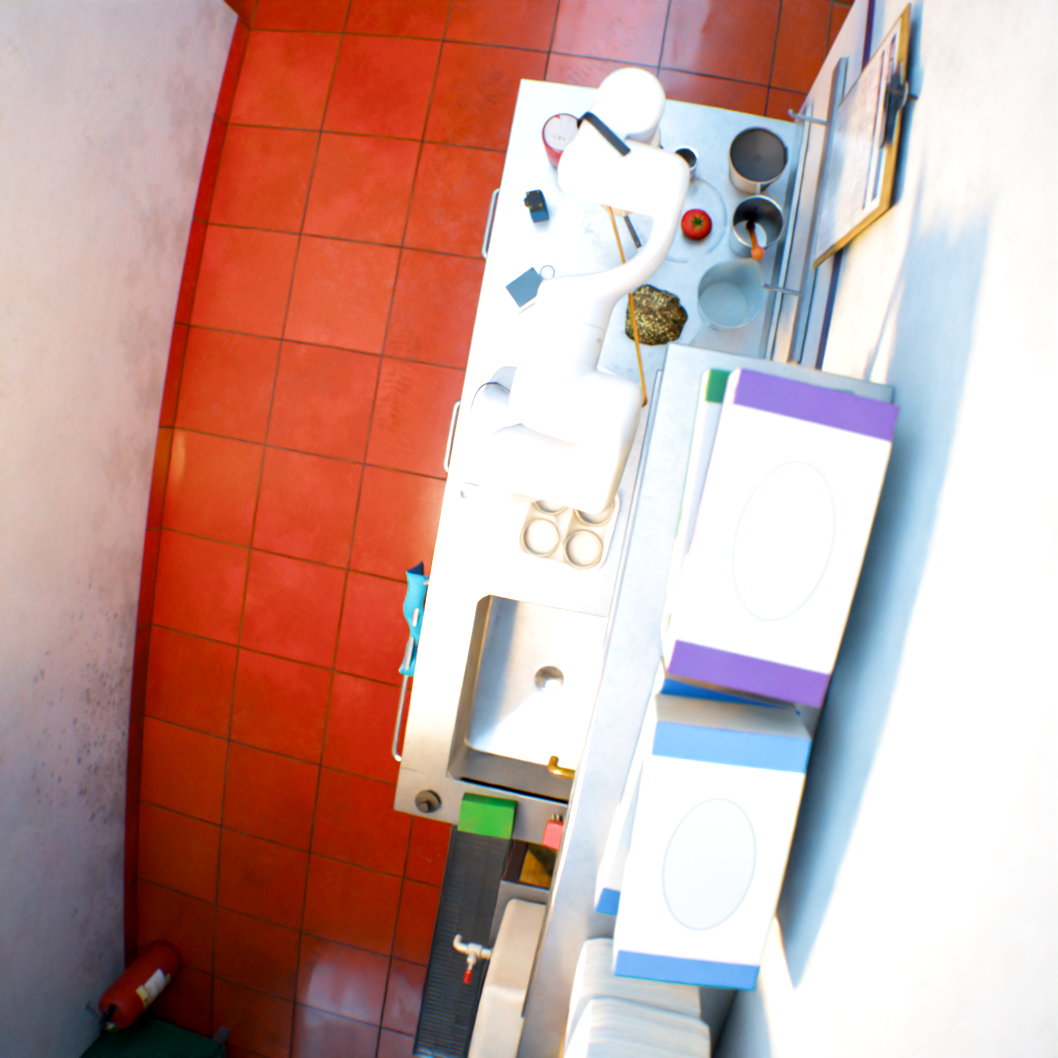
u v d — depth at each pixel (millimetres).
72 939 2363
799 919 636
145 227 2193
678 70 2301
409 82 2400
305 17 2417
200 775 2707
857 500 560
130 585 2503
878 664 602
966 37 585
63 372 1983
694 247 1525
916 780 481
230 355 2550
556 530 1588
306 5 2413
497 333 1586
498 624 1826
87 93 1787
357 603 2574
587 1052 603
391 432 2509
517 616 1819
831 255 968
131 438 2363
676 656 586
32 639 2040
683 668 586
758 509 569
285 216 2486
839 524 563
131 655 2573
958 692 452
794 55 2253
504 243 1567
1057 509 376
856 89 920
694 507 644
